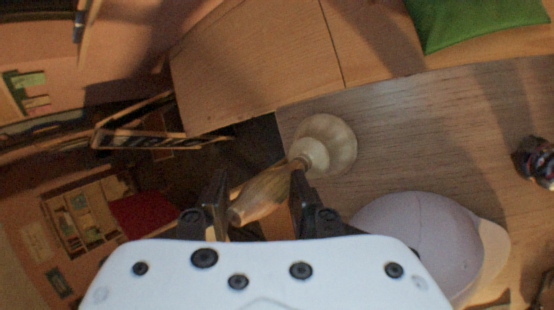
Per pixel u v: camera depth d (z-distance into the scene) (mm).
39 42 304
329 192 251
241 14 552
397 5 351
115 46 547
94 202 2330
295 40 499
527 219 125
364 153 216
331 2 421
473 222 148
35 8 231
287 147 263
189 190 1833
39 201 1505
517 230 134
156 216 1436
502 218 145
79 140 1427
